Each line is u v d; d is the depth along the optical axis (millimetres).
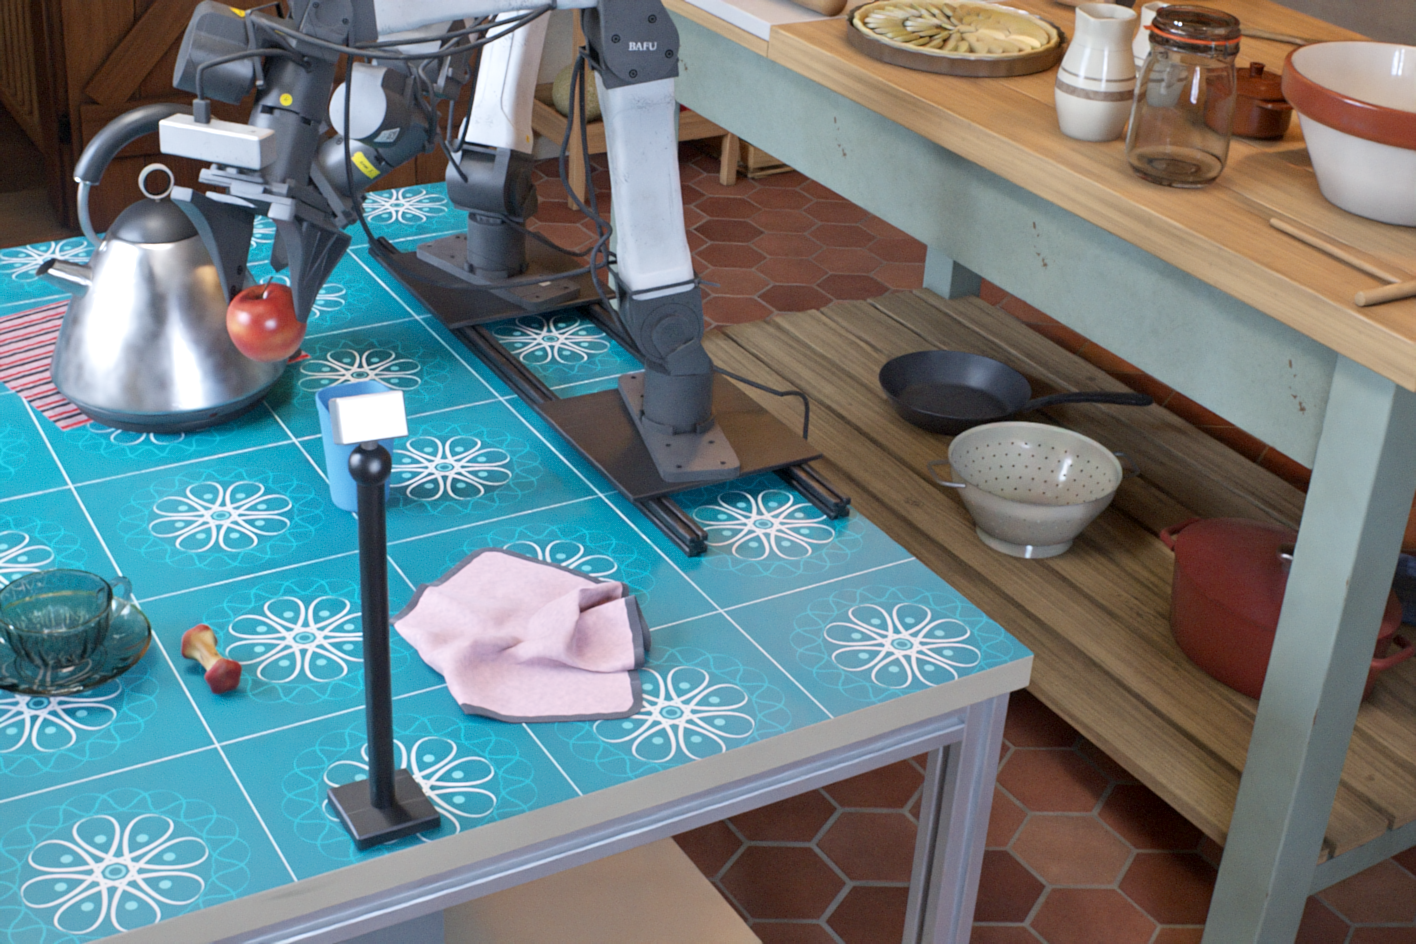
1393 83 2097
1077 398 2910
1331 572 1901
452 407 1860
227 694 1426
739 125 2694
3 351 1910
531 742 1399
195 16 1484
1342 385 1839
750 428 1800
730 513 1712
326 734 1391
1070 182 2056
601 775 1370
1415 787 2229
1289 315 1827
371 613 1228
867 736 1479
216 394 1761
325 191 1807
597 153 4702
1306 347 1883
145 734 1375
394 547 1626
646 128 1617
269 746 1374
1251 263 1855
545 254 2143
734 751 1409
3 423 1777
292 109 1508
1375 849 2184
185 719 1395
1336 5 5396
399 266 1627
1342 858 2150
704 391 1752
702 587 1601
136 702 1409
